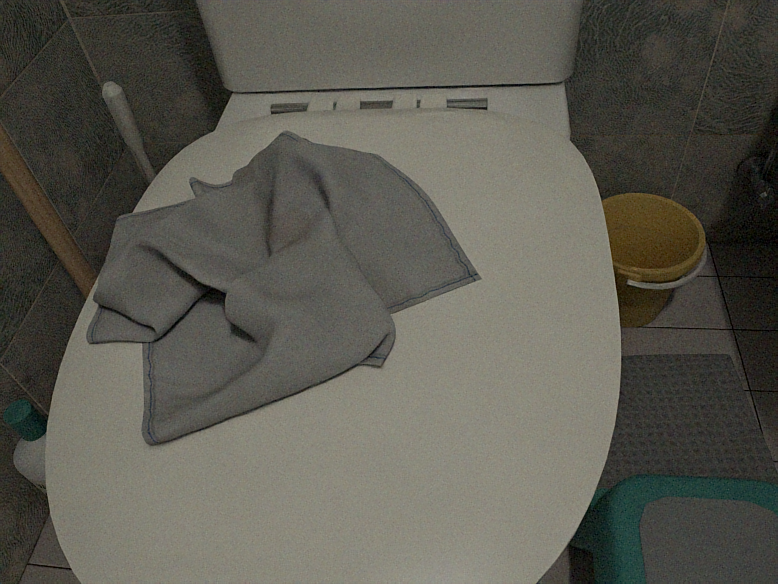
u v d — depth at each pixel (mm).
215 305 439
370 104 596
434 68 646
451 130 542
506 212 471
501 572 314
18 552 782
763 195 854
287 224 475
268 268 434
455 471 346
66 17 851
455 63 639
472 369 386
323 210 465
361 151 535
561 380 377
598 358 386
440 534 326
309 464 357
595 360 385
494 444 354
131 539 343
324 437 367
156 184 547
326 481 350
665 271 803
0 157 595
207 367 405
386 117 565
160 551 337
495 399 372
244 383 366
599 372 380
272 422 377
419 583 313
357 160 503
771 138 863
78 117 884
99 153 935
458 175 502
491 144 524
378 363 387
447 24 610
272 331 381
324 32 631
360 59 648
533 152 514
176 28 851
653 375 852
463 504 335
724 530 580
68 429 394
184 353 415
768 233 987
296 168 492
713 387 830
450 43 624
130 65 902
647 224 917
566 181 490
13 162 605
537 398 371
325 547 327
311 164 480
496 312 412
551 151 514
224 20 634
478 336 401
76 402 406
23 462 667
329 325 389
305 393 387
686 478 616
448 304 420
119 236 498
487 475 343
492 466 346
